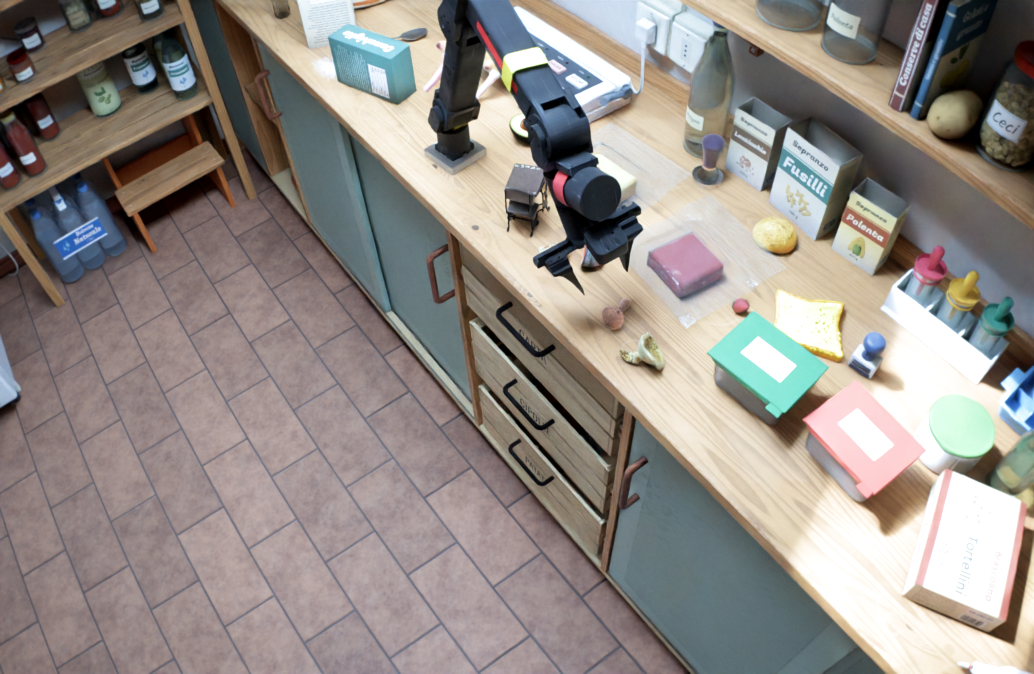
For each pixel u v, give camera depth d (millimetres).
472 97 1304
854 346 1173
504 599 1845
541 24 1626
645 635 1773
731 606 1286
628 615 1805
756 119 1293
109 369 2307
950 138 911
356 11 1826
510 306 1403
